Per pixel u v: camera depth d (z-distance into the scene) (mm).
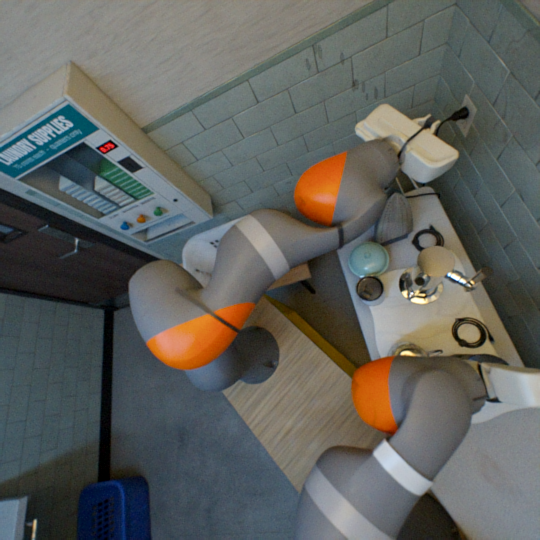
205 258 1626
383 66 858
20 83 717
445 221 914
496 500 682
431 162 518
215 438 1849
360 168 493
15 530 1145
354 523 360
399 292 900
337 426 1002
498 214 846
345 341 1735
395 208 762
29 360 1796
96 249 1529
